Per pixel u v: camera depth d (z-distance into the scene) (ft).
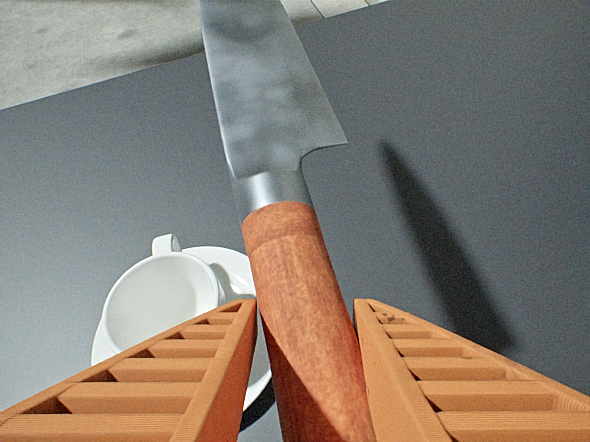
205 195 1.078
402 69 1.312
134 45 6.233
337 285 0.314
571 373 0.749
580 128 1.095
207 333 0.251
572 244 0.899
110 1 7.148
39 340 0.882
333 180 1.068
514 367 0.199
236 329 0.253
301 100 0.445
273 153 0.403
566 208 0.954
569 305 0.822
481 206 0.979
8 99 5.708
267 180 0.345
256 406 0.765
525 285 0.854
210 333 0.251
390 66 1.327
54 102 1.379
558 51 1.293
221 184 1.096
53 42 6.506
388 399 0.196
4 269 0.999
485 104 1.183
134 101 1.342
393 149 1.113
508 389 0.177
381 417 0.213
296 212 0.331
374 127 1.169
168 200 1.080
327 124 0.428
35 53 6.360
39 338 0.884
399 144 1.122
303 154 0.404
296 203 0.337
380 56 1.363
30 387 0.824
